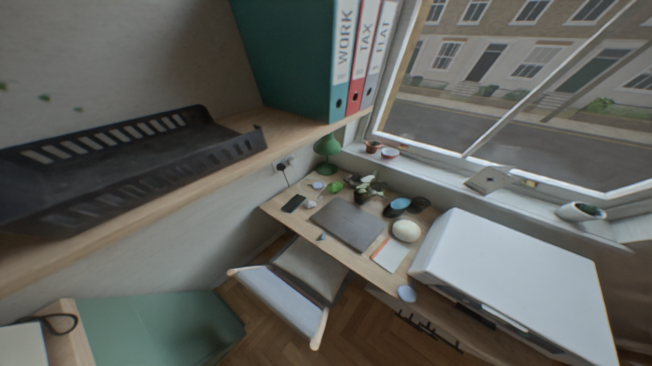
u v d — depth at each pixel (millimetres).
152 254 621
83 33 267
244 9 352
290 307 509
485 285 492
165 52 342
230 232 898
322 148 711
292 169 964
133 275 616
